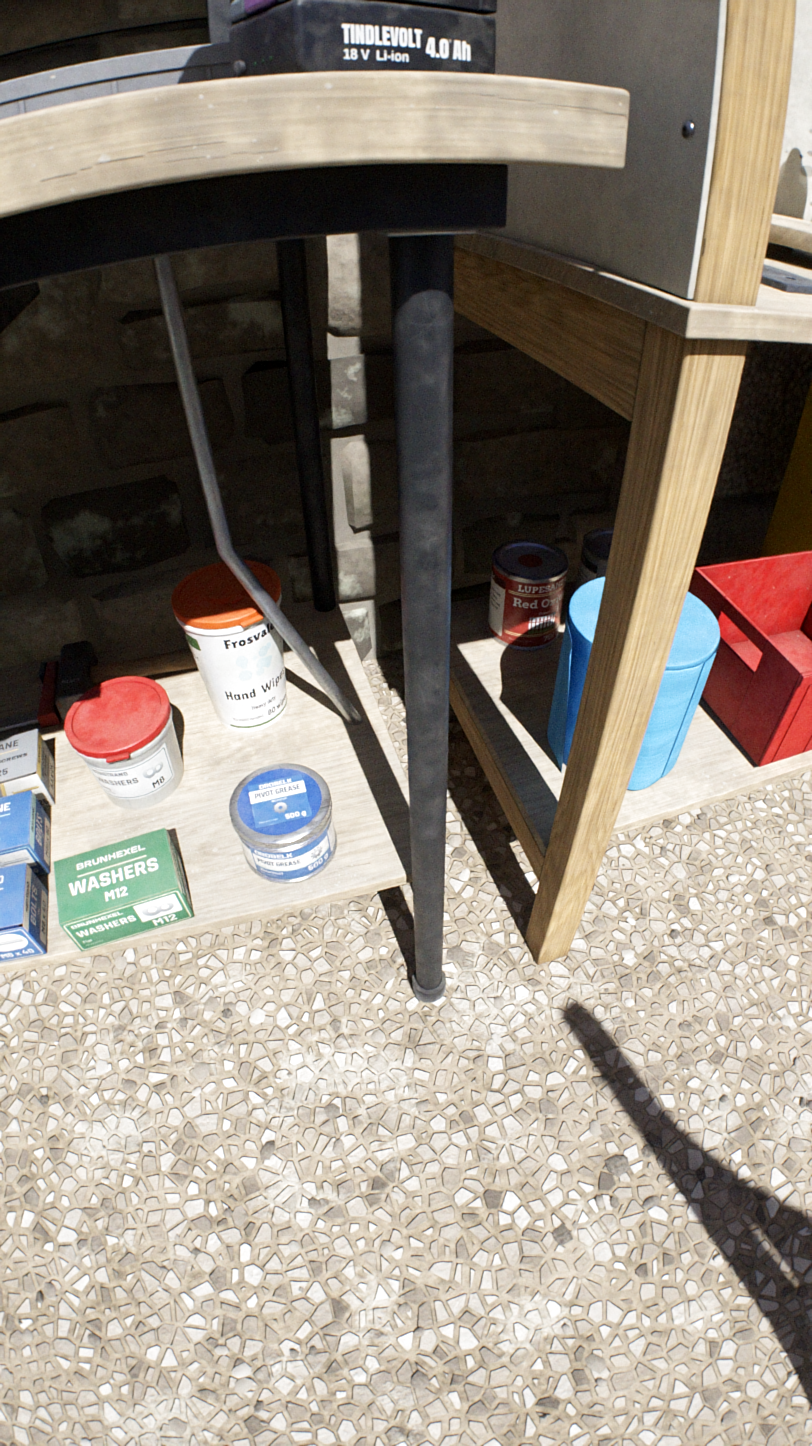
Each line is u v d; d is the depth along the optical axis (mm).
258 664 749
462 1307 570
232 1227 627
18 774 698
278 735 814
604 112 213
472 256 551
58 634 1025
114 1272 580
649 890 926
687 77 244
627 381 394
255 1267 597
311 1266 600
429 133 208
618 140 222
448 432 353
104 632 1060
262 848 627
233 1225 628
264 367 855
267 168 204
